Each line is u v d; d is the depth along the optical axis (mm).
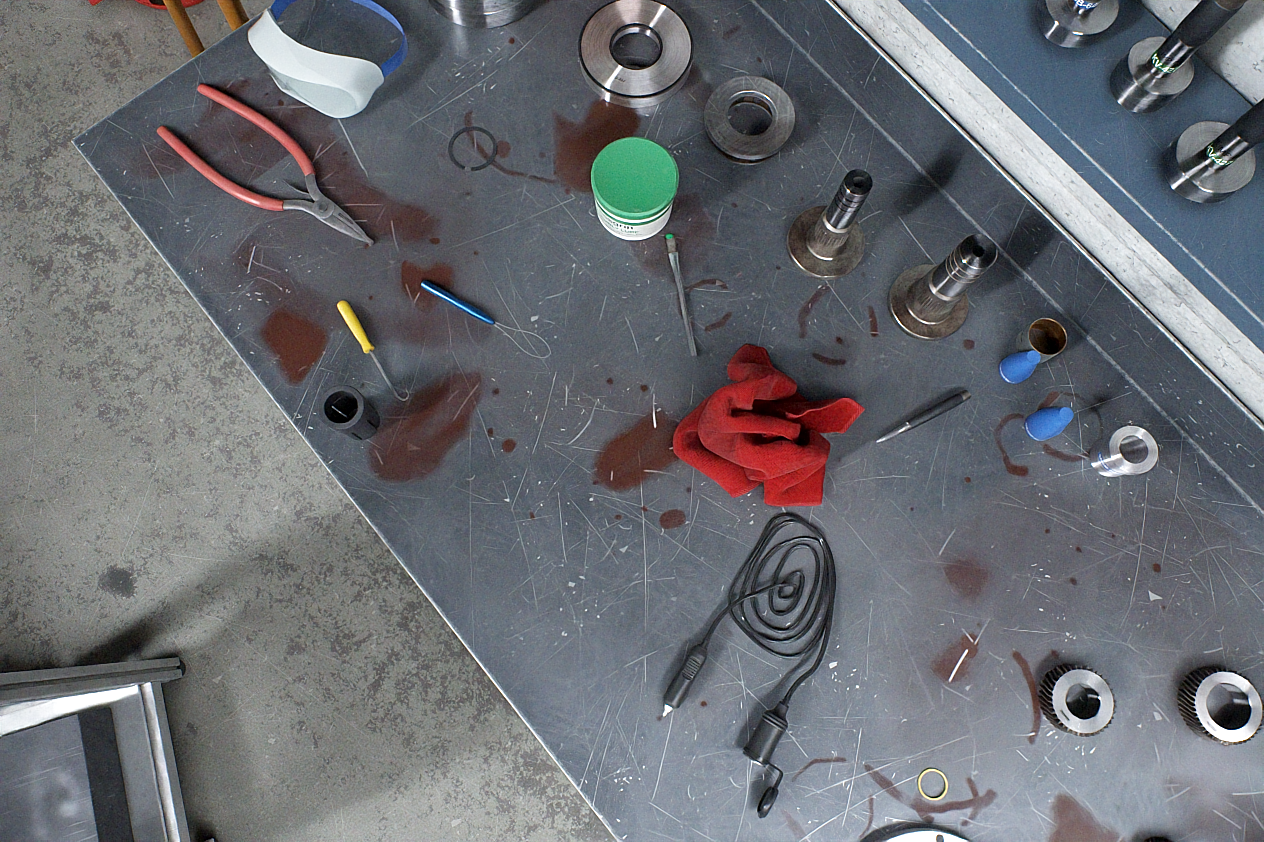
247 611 1773
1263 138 586
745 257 1015
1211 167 627
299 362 979
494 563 933
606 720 899
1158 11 683
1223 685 913
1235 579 940
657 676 910
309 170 1020
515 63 1066
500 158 1038
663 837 876
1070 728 881
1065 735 903
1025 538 947
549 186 1031
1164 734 904
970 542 945
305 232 1014
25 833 1445
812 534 945
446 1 1038
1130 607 932
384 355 982
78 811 1454
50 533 1802
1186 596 936
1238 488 963
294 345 983
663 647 916
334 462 955
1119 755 899
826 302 1004
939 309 957
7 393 1866
